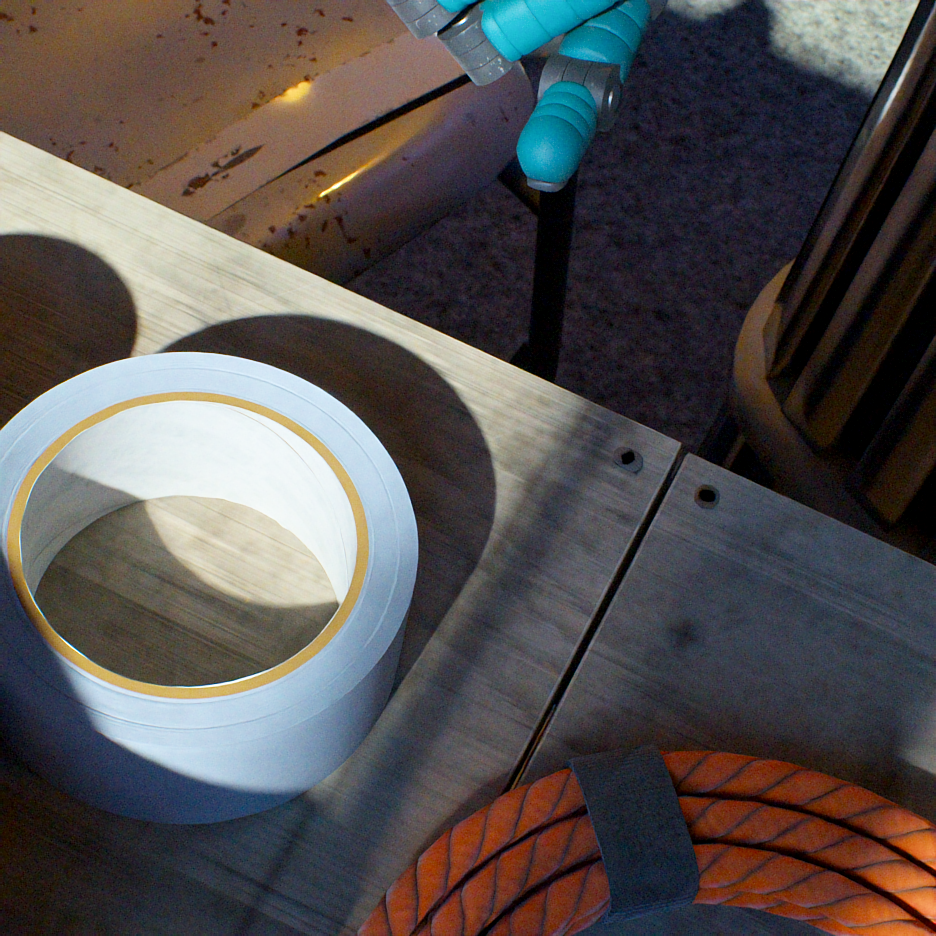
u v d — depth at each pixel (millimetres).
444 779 543
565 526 588
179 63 1434
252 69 1431
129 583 562
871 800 530
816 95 2073
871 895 516
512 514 588
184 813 521
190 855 524
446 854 508
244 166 1149
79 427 532
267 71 1430
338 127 1165
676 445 607
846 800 529
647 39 2085
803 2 2139
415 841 533
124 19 1452
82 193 629
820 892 515
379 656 509
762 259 1954
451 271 1903
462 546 580
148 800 516
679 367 1877
